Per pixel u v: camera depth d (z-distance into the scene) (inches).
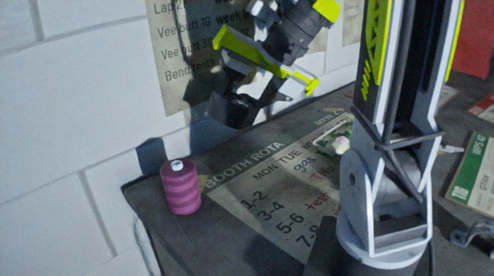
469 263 13.12
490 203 16.49
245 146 23.67
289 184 19.50
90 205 18.93
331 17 15.84
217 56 21.67
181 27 18.93
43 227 16.96
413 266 10.61
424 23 8.94
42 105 14.85
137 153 20.12
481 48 35.56
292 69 18.13
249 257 14.70
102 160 18.57
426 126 9.80
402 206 12.13
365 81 9.38
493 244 13.38
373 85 8.99
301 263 14.25
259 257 14.68
